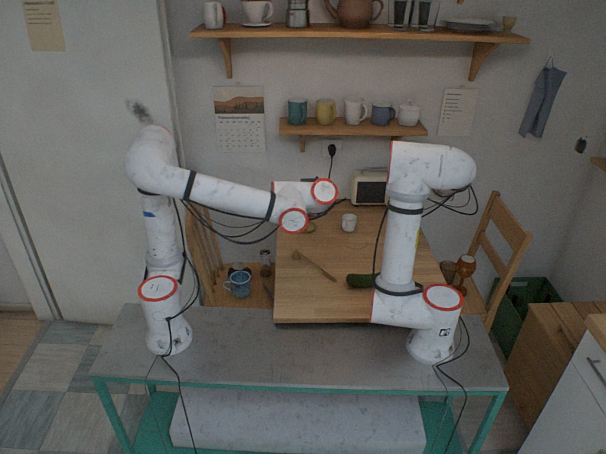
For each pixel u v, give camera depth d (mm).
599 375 1086
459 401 1961
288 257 1671
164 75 1580
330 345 1349
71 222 1990
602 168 1693
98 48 1543
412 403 1596
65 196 1914
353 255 1684
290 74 1753
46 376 2051
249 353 1319
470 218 2139
